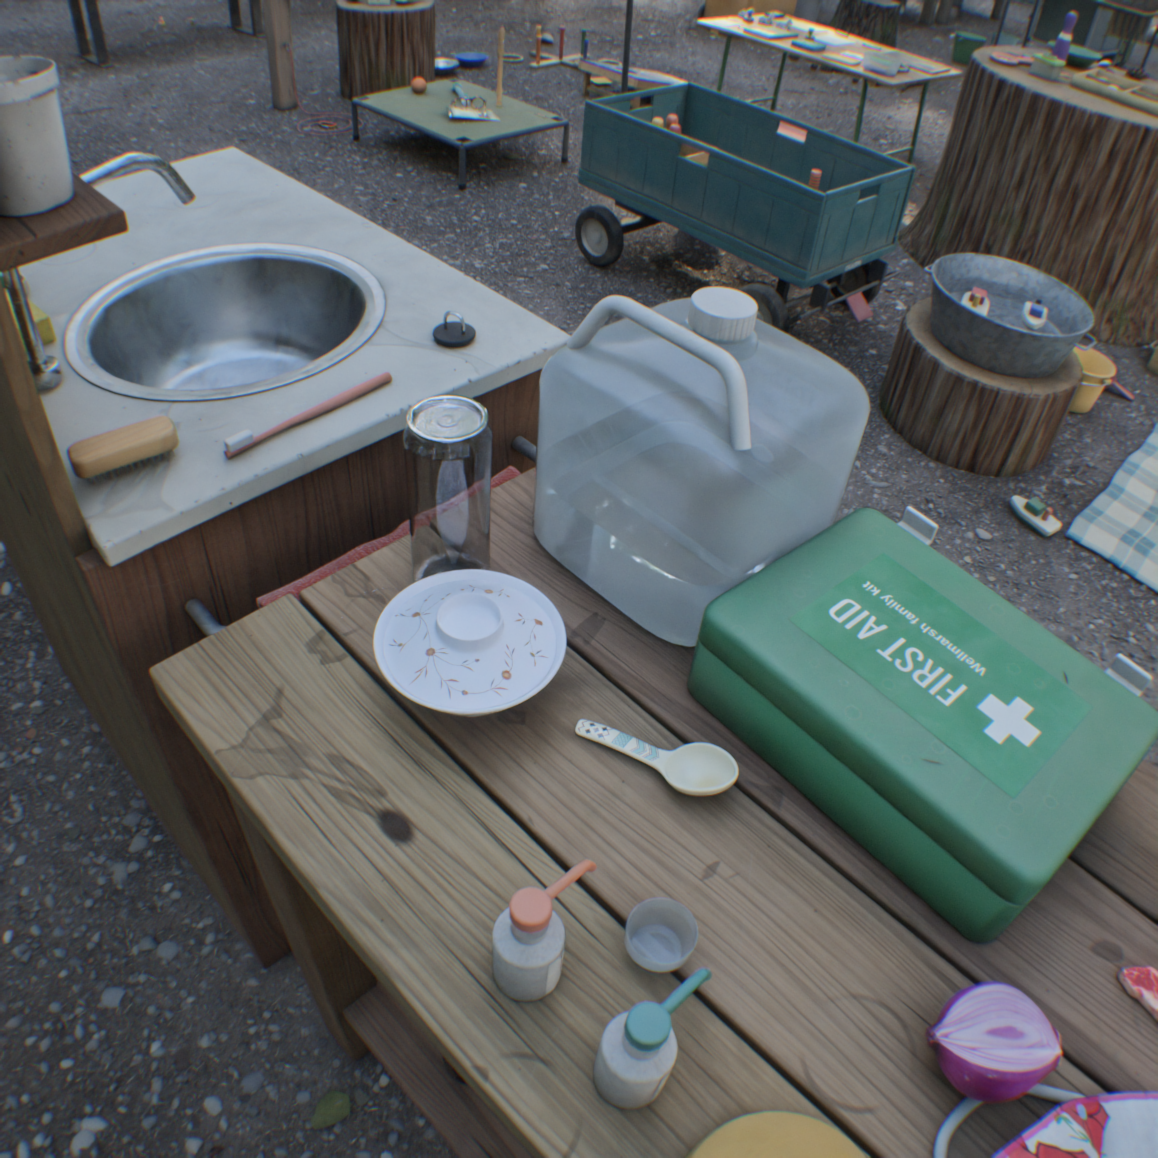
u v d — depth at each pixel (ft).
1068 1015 1.845
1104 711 2.074
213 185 4.104
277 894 2.954
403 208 10.705
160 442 2.541
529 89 14.626
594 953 1.903
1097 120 8.360
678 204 8.722
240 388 2.911
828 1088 1.724
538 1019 1.793
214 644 2.410
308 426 2.788
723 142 9.812
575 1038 1.771
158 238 3.676
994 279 7.964
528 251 10.058
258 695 2.306
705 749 2.240
